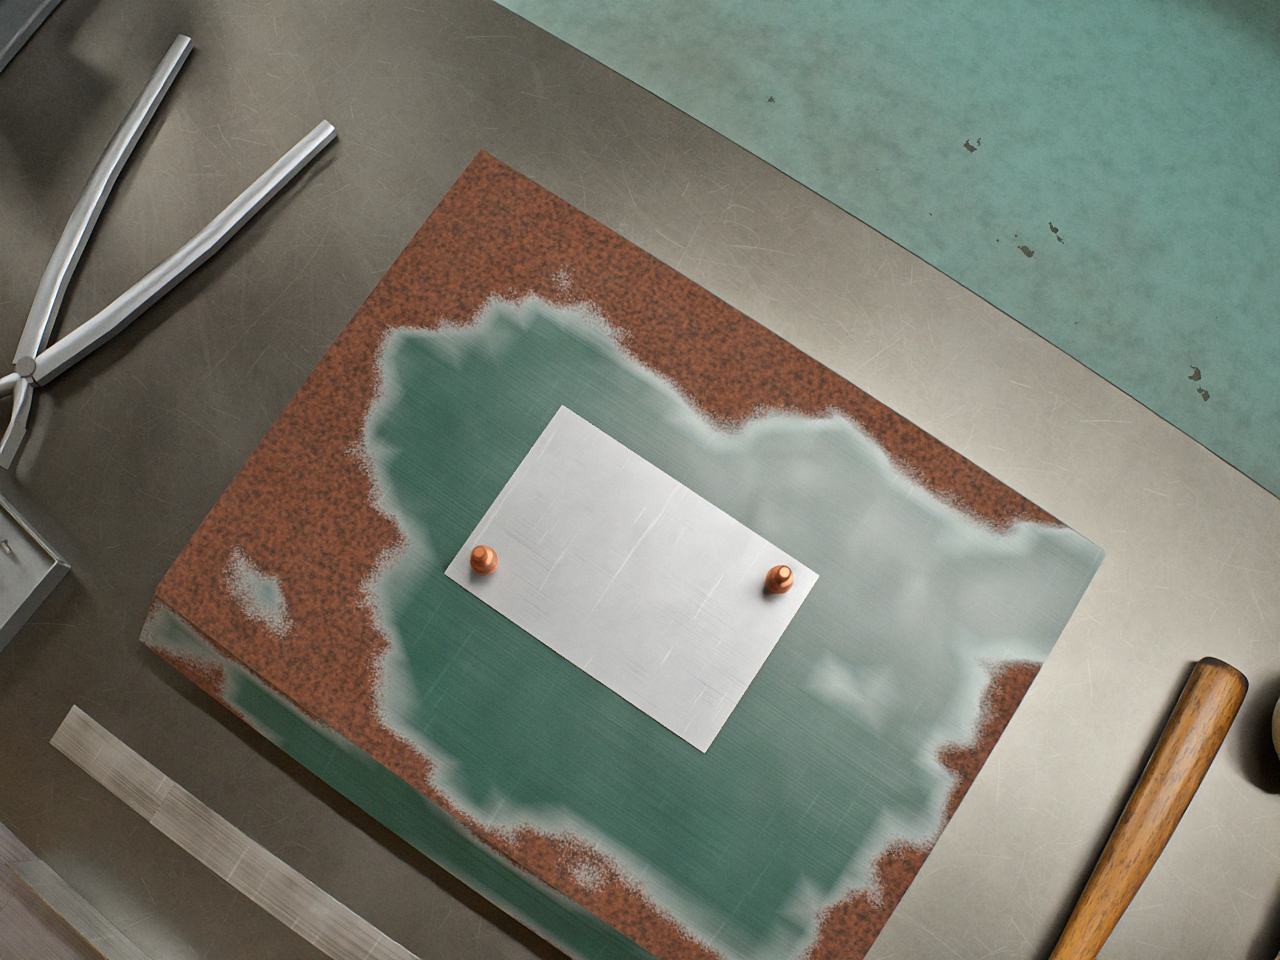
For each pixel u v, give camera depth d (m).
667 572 0.643
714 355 0.669
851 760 0.623
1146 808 0.639
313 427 0.661
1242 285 1.663
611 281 0.679
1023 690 0.630
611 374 0.667
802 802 0.619
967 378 0.714
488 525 0.648
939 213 1.684
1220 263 1.670
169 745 0.670
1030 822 0.660
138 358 0.718
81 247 0.723
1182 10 1.759
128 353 0.719
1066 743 0.669
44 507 0.699
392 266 0.680
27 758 0.668
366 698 0.631
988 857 0.657
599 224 0.685
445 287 0.678
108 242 0.734
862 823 0.617
